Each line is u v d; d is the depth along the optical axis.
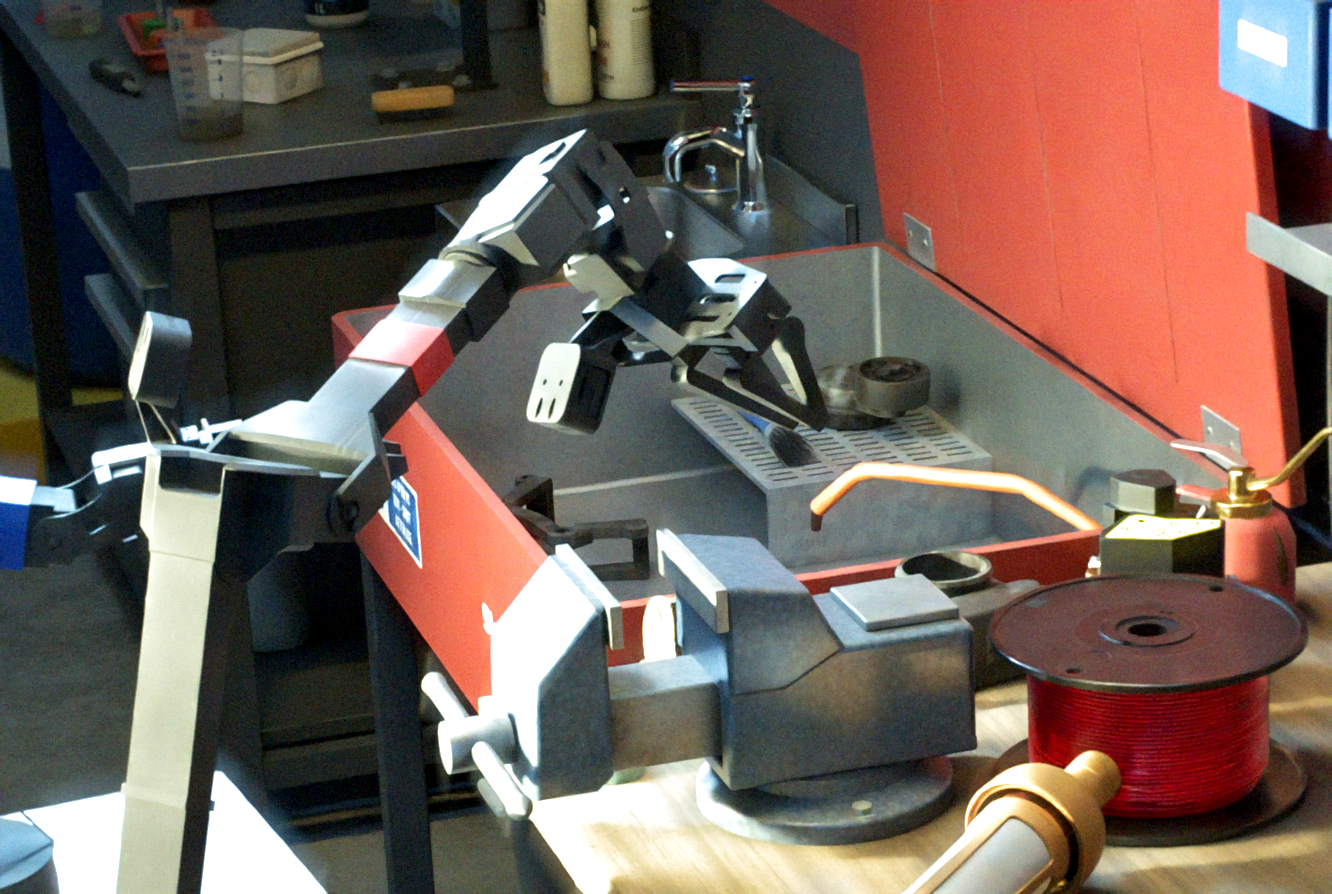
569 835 2.463
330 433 1.955
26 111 5.731
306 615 4.846
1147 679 2.353
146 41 4.881
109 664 5.300
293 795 4.825
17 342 6.158
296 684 4.723
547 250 2.048
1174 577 2.520
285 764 4.561
